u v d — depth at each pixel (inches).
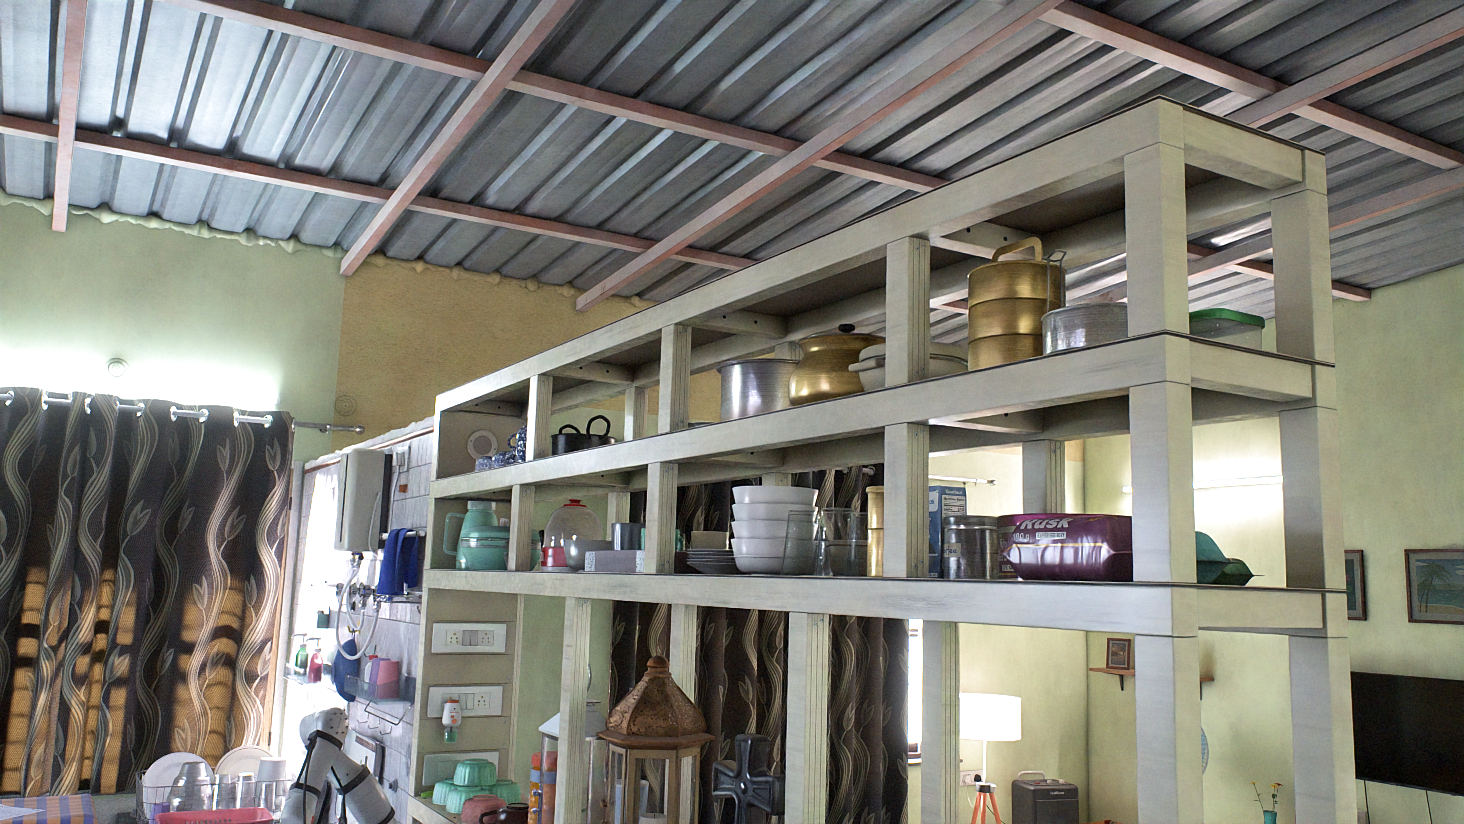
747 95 164.47
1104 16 144.20
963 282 74.85
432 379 228.61
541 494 134.59
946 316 269.69
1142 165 50.09
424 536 143.39
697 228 201.68
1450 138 180.65
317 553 197.20
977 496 297.73
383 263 225.84
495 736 136.33
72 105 154.66
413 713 139.58
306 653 188.69
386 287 226.05
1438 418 238.42
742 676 250.57
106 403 193.74
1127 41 147.24
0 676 182.86
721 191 197.45
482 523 133.19
